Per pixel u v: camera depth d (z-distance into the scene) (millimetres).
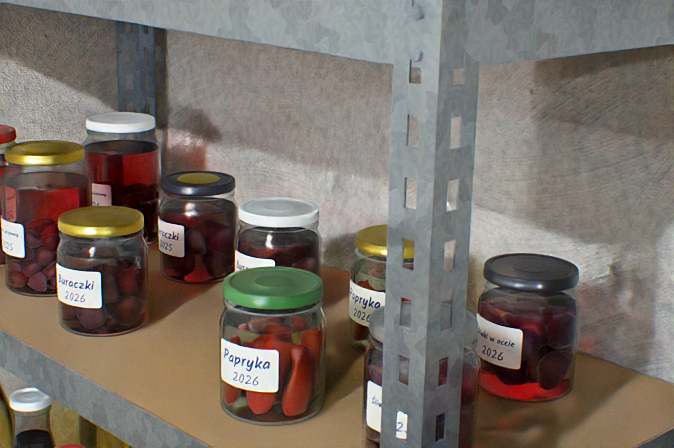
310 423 959
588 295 1147
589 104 1109
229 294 940
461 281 726
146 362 1076
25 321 1171
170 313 1204
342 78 1351
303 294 931
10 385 1588
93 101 1584
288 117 1432
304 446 918
